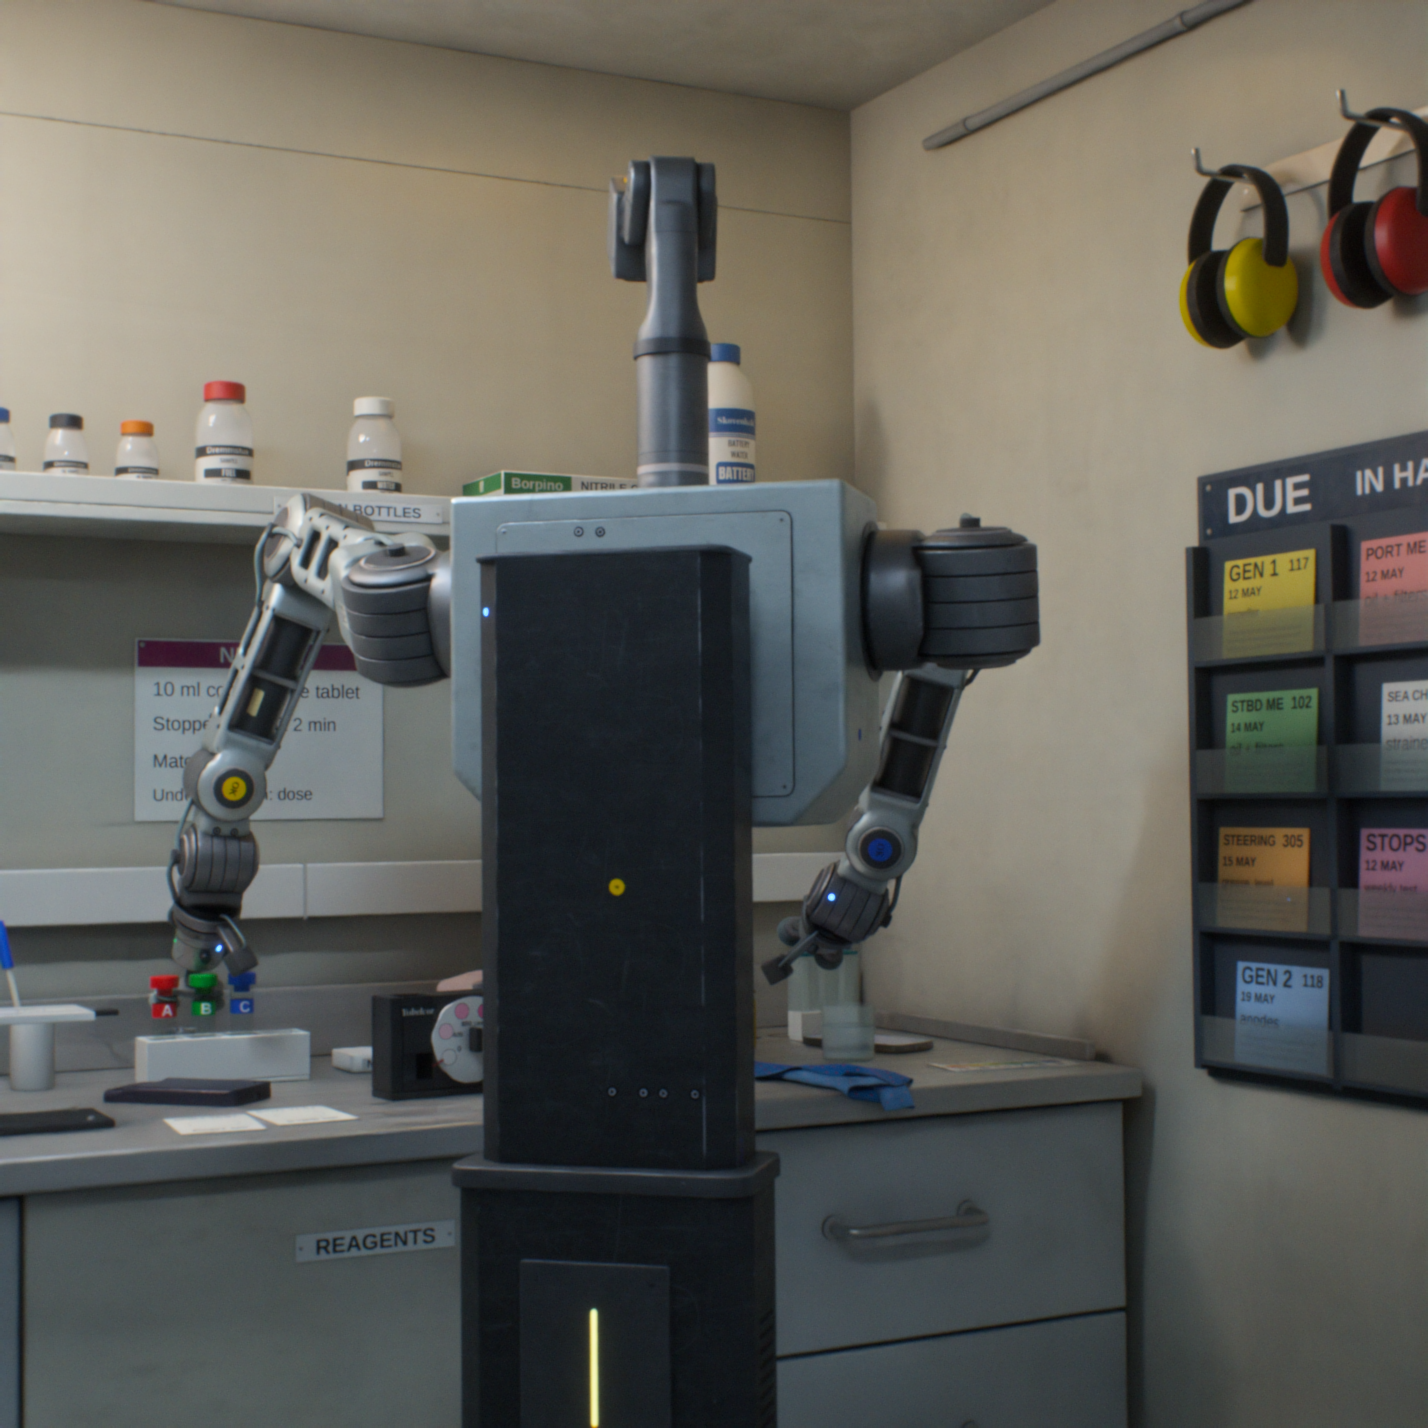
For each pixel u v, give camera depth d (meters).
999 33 2.641
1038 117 2.570
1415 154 2.048
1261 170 2.179
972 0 2.536
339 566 1.947
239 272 2.550
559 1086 1.636
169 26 2.523
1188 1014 2.320
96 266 2.474
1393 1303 2.058
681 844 1.618
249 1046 2.290
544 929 1.643
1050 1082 2.298
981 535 1.759
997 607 1.749
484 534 1.791
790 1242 2.177
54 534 2.427
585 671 1.642
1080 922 2.485
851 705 1.726
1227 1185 2.264
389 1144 1.965
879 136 2.878
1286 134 2.201
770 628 1.724
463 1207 1.656
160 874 2.446
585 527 1.767
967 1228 2.273
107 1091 2.161
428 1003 2.175
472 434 2.675
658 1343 1.591
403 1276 1.992
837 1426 2.194
